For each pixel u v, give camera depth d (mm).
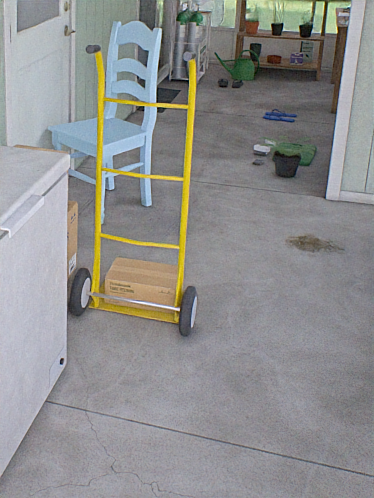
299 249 3592
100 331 2873
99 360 2688
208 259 3478
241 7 7427
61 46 4149
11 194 2005
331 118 5889
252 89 6826
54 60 4068
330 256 3522
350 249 3597
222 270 3373
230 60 7219
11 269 1972
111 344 2788
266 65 7323
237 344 2797
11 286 1986
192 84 2613
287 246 3622
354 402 2472
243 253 3543
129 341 2809
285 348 2774
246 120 5807
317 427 2350
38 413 2402
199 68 7045
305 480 2130
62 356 2526
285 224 3878
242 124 5697
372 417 2400
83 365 2658
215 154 4985
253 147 5142
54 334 2415
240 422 2369
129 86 3989
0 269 1896
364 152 4093
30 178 2126
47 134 4094
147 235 3729
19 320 2077
